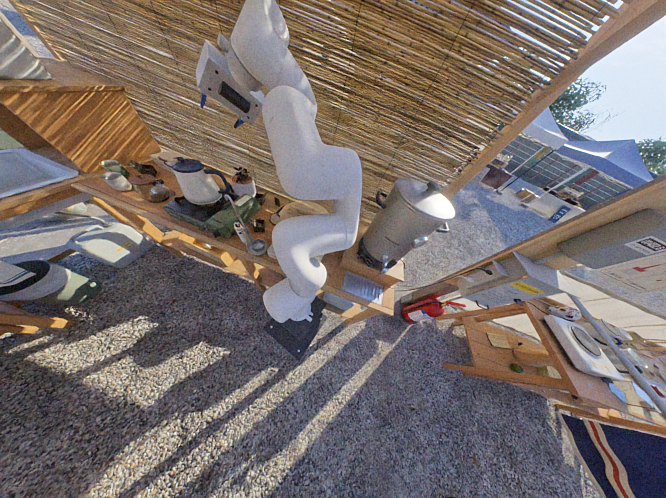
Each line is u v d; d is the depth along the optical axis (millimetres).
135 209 662
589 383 701
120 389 776
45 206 653
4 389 667
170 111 753
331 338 1212
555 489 1000
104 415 714
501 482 952
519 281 599
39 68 544
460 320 1391
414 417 1045
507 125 490
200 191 620
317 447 844
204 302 1129
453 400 1172
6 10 3633
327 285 705
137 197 701
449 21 357
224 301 1172
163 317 1007
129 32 546
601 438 528
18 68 511
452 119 491
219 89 310
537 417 1260
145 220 1014
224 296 1193
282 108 186
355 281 805
